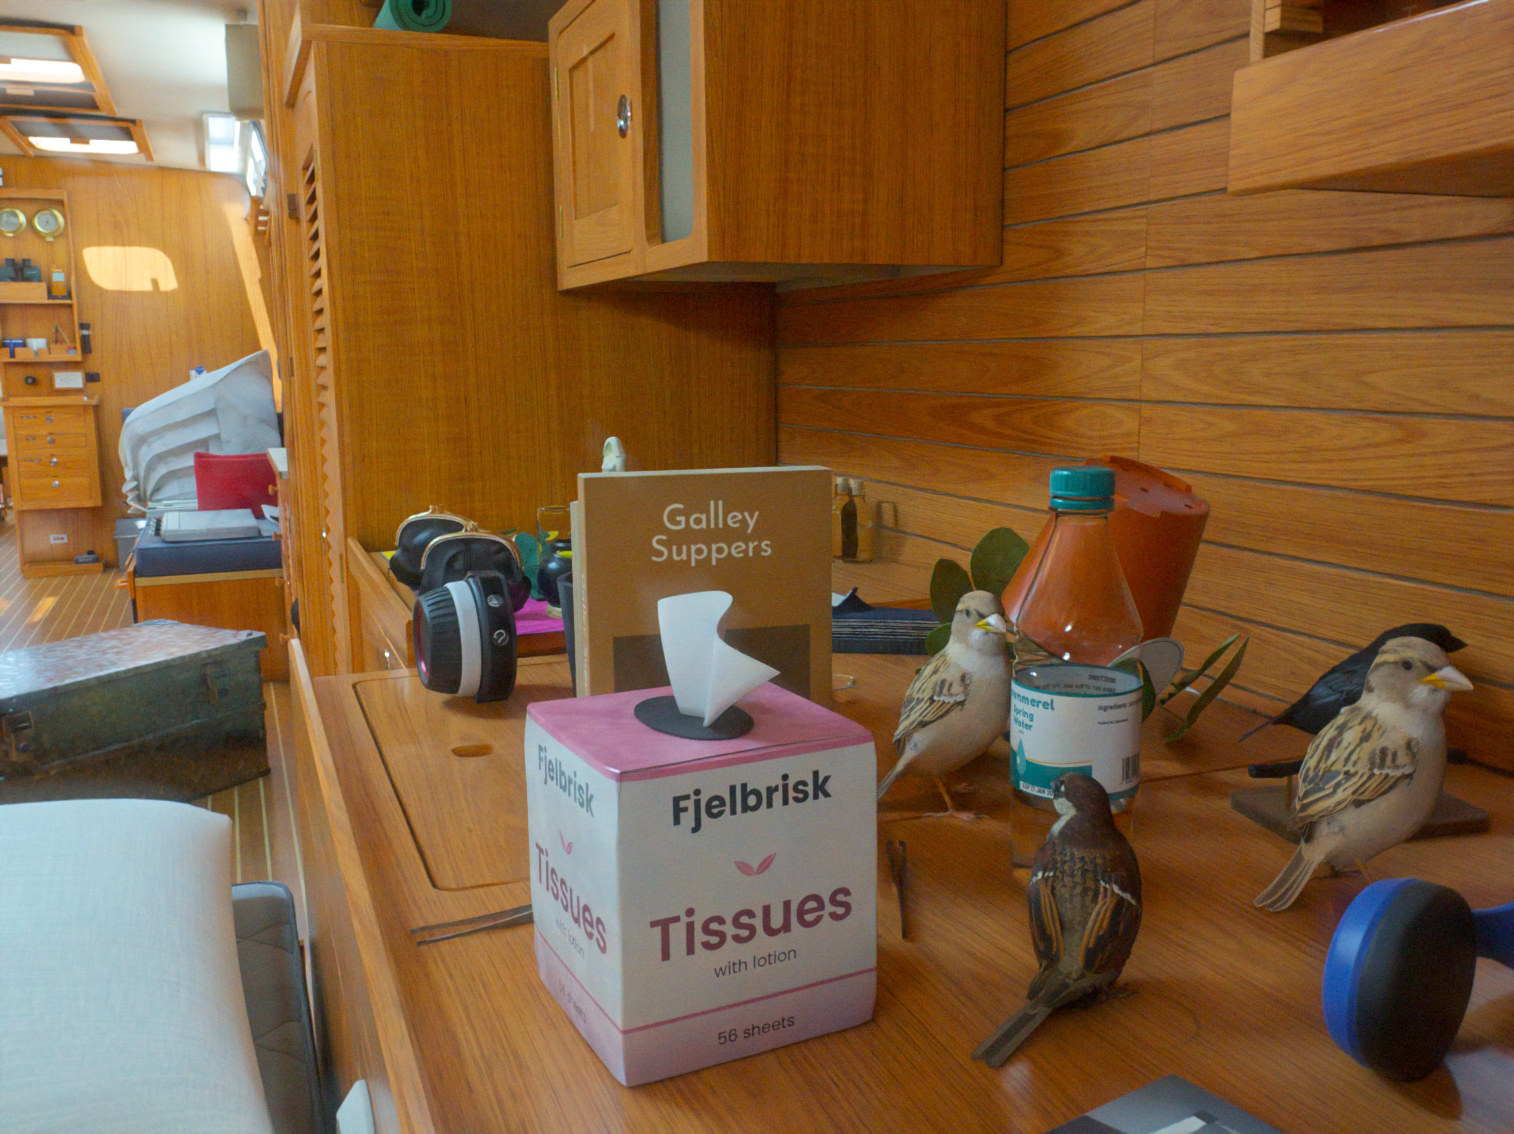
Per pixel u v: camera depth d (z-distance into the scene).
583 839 0.512
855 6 1.253
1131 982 0.580
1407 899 0.489
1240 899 0.666
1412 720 0.637
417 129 1.692
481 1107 0.489
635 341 1.839
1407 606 0.918
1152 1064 0.514
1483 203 0.842
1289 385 1.005
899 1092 0.496
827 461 1.789
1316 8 0.729
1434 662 0.630
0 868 0.795
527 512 1.818
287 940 1.023
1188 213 1.095
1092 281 1.221
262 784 3.184
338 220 1.672
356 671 1.763
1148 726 0.973
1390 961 0.474
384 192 1.688
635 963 0.492
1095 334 1.222
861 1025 0.545
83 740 2.817
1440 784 0.643
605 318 1.819
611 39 1.493
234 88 3.461
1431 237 0.879
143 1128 0.624
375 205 1.686
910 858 0.724
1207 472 1.097
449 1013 0.559
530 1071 0.513
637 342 1.841
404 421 1.739
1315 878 0.692
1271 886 0.663
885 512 1.641
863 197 1.285
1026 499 1.347
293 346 2.114
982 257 1.344
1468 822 0.752
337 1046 0.783
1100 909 0.550
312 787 0.871
